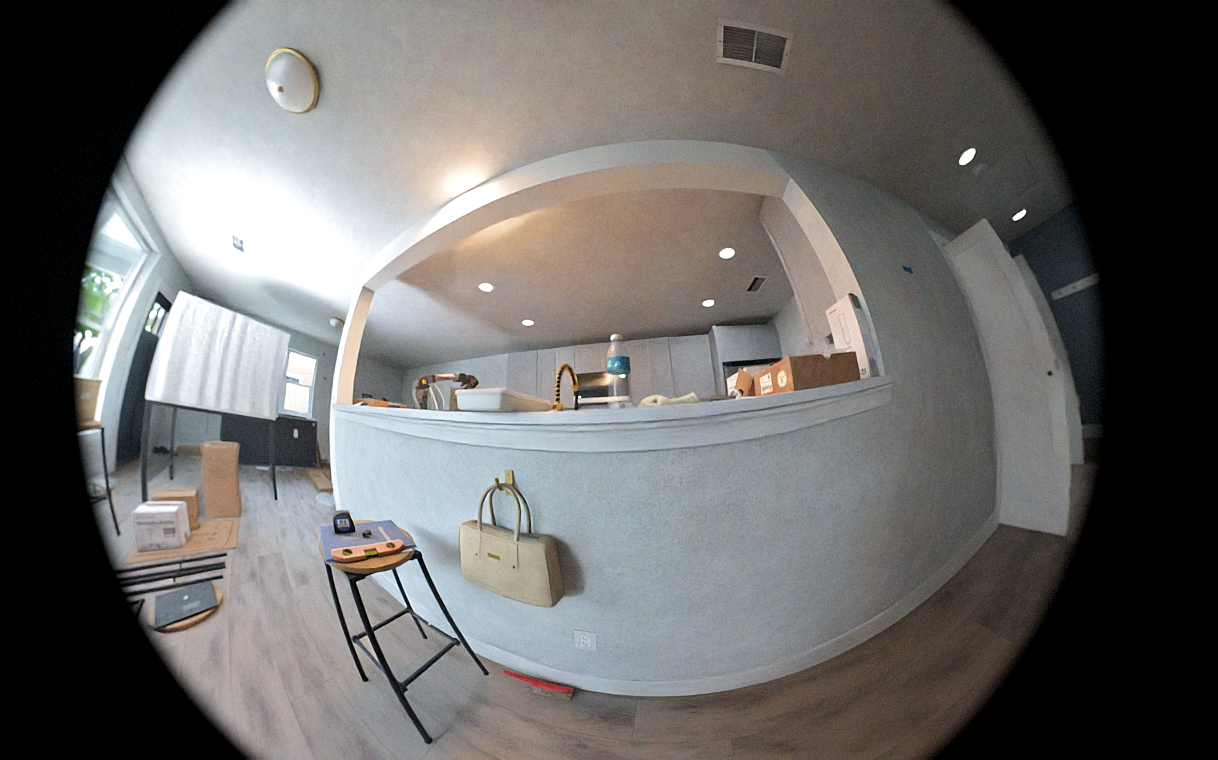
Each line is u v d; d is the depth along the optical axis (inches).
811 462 15.25
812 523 13.30
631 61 13.31
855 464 12.96
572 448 20.96
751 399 17.33
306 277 40.65
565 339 144.95
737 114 19.07
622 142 31.69
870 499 10.71
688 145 28.18
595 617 16.35
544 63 13.45
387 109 11.61
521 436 22.34
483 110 20.57
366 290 49.67
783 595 11.43
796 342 85.76
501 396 20.66
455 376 47.92
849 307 17.13
